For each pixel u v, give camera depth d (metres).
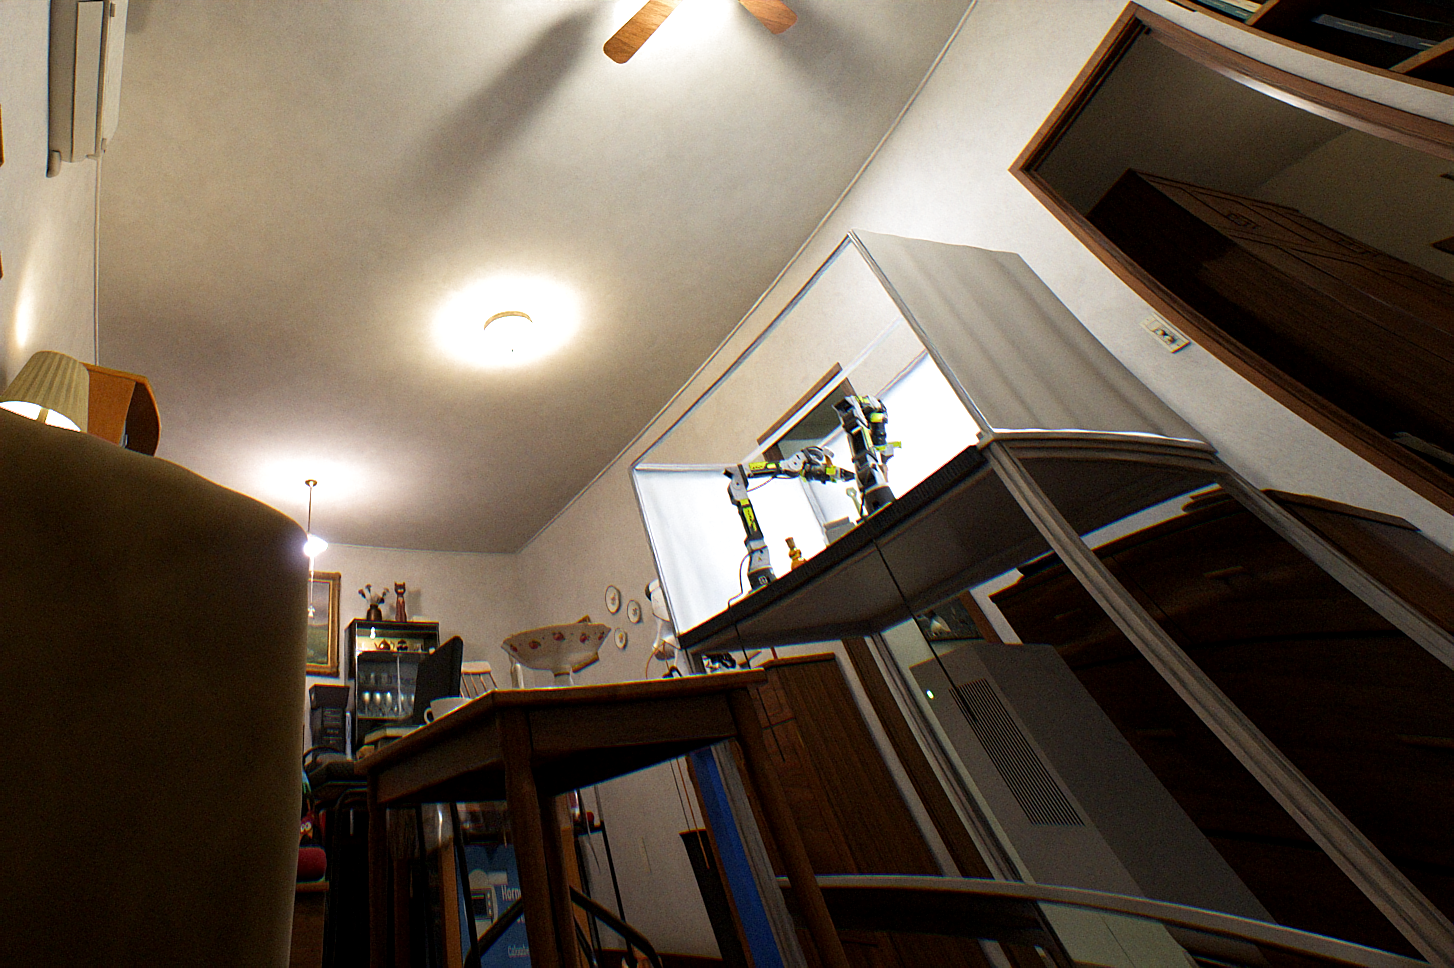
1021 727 1.319
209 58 3.027
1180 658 0.951
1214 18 1.757
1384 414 2.257
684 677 0.816
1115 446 1.345
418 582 5.539
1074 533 1.090
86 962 0.345
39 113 2.262
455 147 3.320
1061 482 1.476
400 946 2.242
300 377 4.230
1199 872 1.236
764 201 3.623
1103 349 1.682
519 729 0.735
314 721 4.174
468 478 5.043
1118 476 1.490
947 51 3.161
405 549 5.793
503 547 5.887
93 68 2.314
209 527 0.606
